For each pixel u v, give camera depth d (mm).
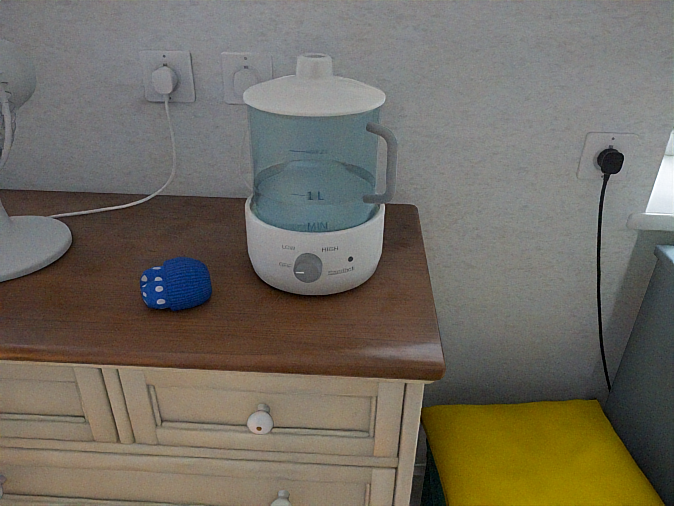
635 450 1025
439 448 946
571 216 969
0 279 704
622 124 883
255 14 829
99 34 854
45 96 908
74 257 768
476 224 986
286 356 593
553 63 842
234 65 859
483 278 1042
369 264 694
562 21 812
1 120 669
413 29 828
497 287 1051
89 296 685
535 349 1121
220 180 968
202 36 848
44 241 761
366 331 634
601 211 933
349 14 822
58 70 886
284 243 647
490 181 944
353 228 650
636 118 878
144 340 613
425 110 888
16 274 712
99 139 941
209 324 640
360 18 824
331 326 641
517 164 926
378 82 870
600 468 886
